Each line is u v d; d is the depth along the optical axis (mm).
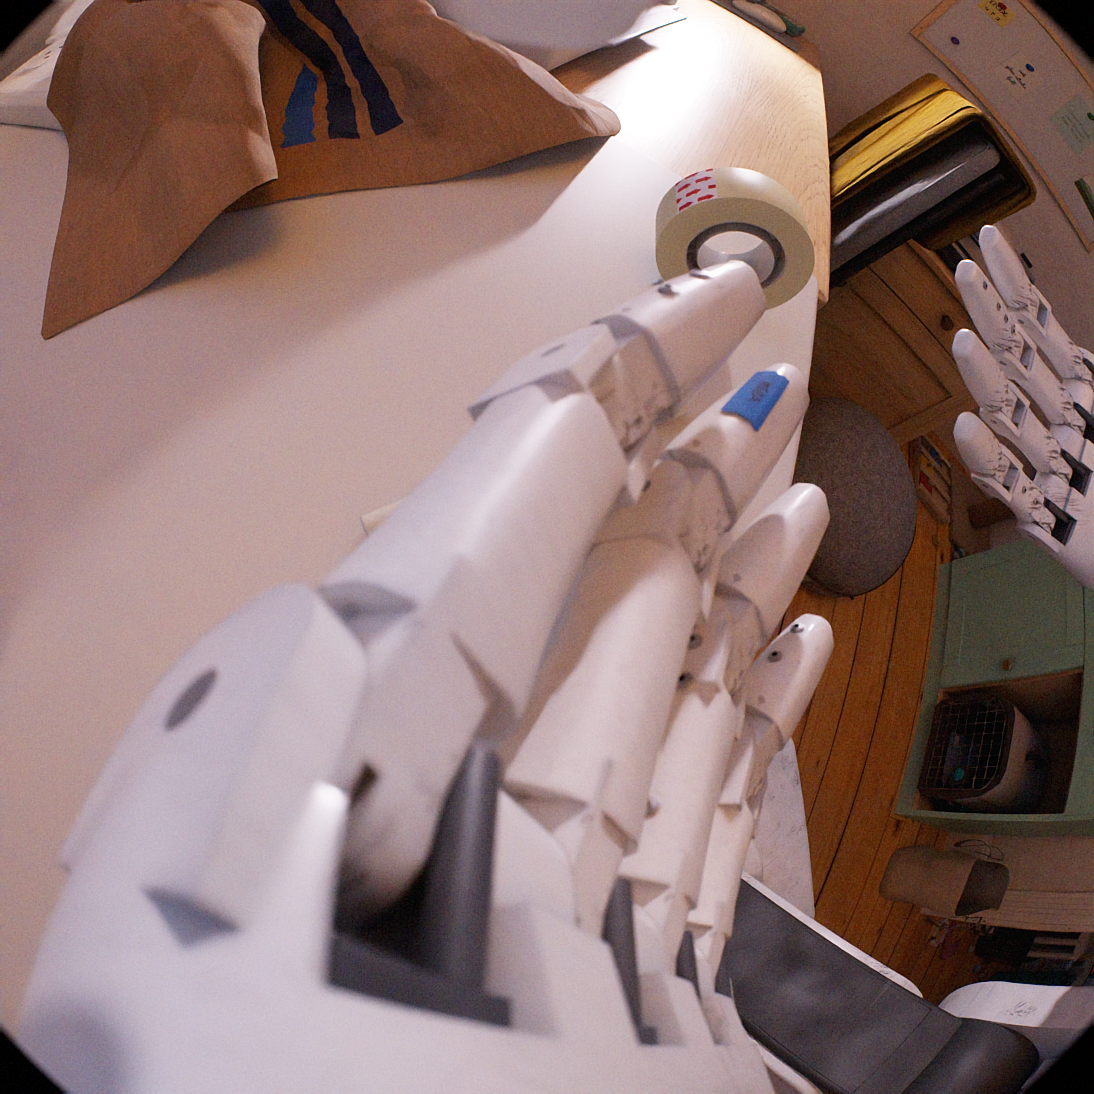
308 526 115
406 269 141
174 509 105
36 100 78
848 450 956
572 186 175
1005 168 380
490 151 152
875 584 1036
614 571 53
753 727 76
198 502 107
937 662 1255
